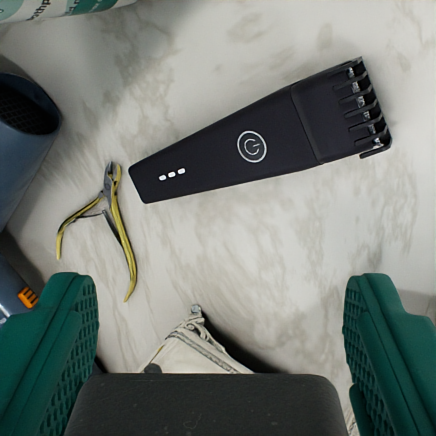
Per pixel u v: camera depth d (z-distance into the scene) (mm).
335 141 267
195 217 358
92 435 61
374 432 134
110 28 333
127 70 339
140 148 357
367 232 306
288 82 294
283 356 369
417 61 261
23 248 452
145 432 62
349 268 320
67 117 376
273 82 298
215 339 391
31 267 457
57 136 387
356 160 294
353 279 160
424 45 257
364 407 143
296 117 272
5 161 346
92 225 405
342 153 269
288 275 342
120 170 369
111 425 63
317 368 359
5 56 381
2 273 416
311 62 285
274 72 296
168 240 376
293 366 368
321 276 331
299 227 325
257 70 300
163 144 348
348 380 351
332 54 278
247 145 292
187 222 363
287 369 371
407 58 263
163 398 67
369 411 139
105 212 389
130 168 345
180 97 329
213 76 313
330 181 305
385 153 285
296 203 320
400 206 292
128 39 330
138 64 333
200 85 319
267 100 277
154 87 334
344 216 309
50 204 417
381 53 267
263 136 285
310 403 66
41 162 373
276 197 325
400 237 299
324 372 358
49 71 368
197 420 63
